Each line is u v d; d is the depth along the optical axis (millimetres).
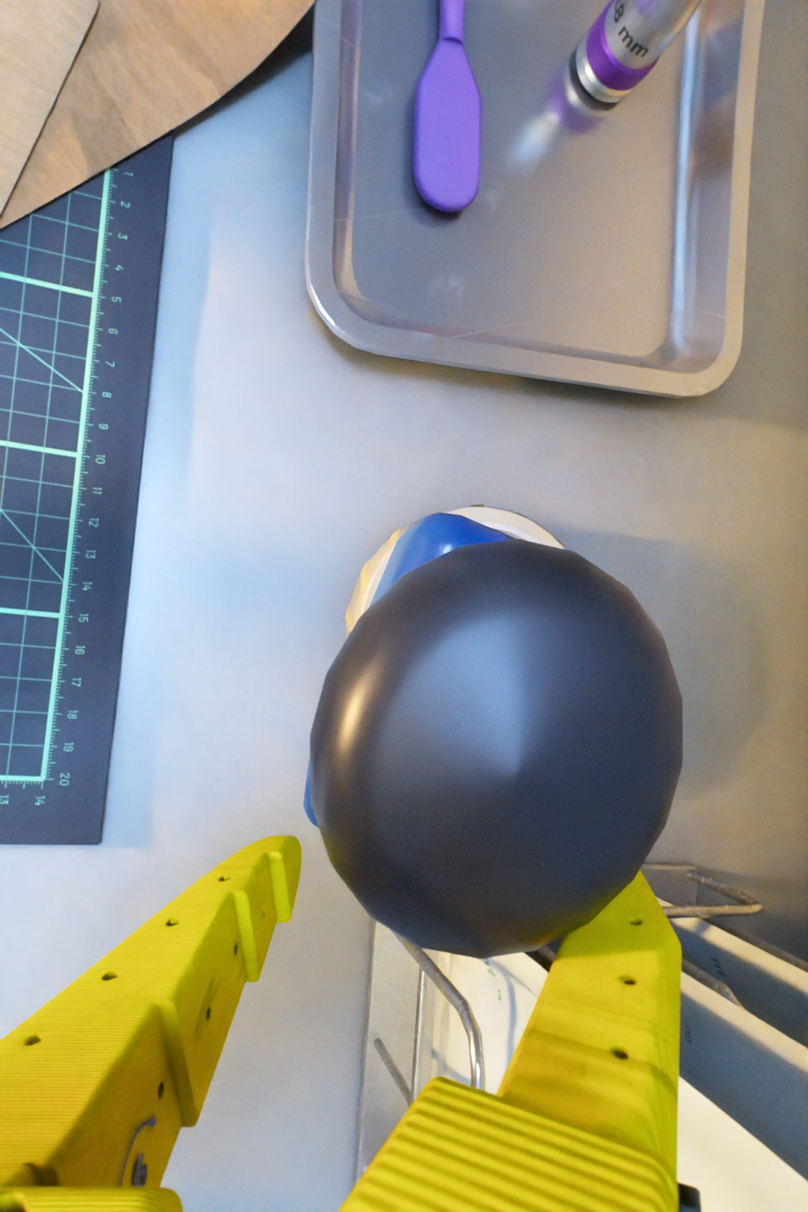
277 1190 279
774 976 262
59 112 253
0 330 249
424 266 295
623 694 82
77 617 256
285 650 280
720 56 323
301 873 281
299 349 282
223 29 268
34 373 252
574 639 82
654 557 327
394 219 291
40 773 252
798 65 348
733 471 339
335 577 285
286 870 117
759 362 343
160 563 267
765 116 344
